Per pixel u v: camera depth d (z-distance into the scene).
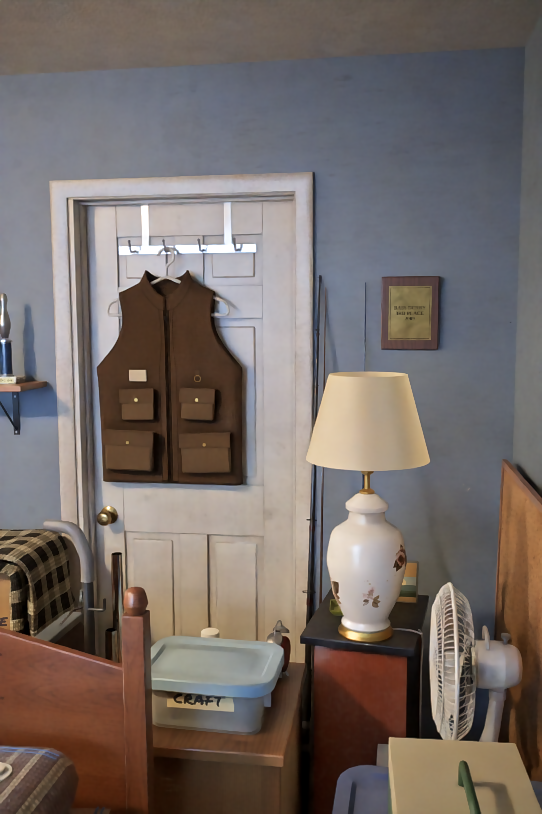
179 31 2.199
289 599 2.729
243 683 1.780
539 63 2.102
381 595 1.965
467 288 2.438
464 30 2.201
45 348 2.673
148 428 2.690
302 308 2.511
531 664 1.881
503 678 1.750
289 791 1.950
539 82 2.099
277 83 2.457
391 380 1.901
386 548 1.952
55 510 2.734
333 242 2.485
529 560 1.940
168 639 2.026
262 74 2.461
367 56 2.406
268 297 2.622
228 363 2.607
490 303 2.433
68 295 2.630
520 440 2.330
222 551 2.751
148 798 1.649
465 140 2.390
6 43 2.288
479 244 2.418
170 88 2.509
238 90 2.477
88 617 1.974
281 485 2.687
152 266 2.675
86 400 2.723
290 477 2.679
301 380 2.538
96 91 2.547
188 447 2.632
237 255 2.626
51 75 2.564
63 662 1.652
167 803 1.806
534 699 1.836
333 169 2.460
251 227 2.604
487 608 2.541
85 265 2.685
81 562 1.959
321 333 2.523
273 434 2.672
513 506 2.185
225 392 2.618
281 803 1.801
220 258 2.636
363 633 2.004
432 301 2.437
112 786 1.667
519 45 2.325
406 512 2.546
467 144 2.391
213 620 2.792
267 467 2.688
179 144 2.525
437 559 2.548
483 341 2.449
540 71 2.086
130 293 2.633
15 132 2.604
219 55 2.401
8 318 2.577
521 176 2.372
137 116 2.536
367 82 2.415
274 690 2.039
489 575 2.528
